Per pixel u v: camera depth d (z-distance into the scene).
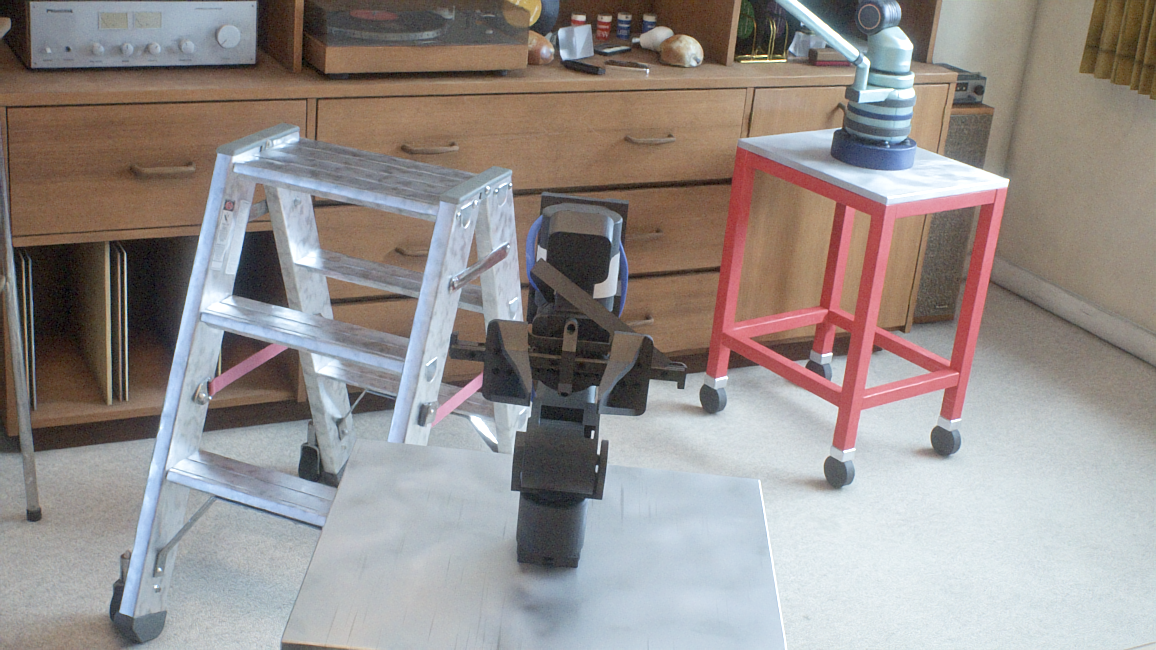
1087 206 4.324
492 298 2.590
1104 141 4.247
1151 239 4.133
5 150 2.819
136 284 3.502
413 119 3.163
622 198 3.462
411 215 2.405
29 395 3.133
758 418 3.604
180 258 3.283
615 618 1.311
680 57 3.503
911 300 3.971
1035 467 3.497
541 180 3.351
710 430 3.519
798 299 3.801
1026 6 4.407
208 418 3.268
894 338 3.577
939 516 3.233
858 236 3.813
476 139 3.244
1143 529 3.264
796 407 3.682
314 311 2.840
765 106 3.544
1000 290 4.613
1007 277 4.609
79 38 2.939
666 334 3.658
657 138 3.406
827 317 3.720
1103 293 4.300
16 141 2.823
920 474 3.409
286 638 1.238
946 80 3.753
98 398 3.171
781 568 2.974
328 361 2.936
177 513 2.549
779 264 3.733
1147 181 4.127
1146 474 3.517
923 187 3.156
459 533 1.419
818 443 3.508
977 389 3.889
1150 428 3.763
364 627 1.263
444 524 1.432
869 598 2.901
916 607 2.886
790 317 3.642
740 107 3.514
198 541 2.864
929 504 3.280
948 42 4.328
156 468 2.491
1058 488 3.408
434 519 1.439
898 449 3.518
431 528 1.423
